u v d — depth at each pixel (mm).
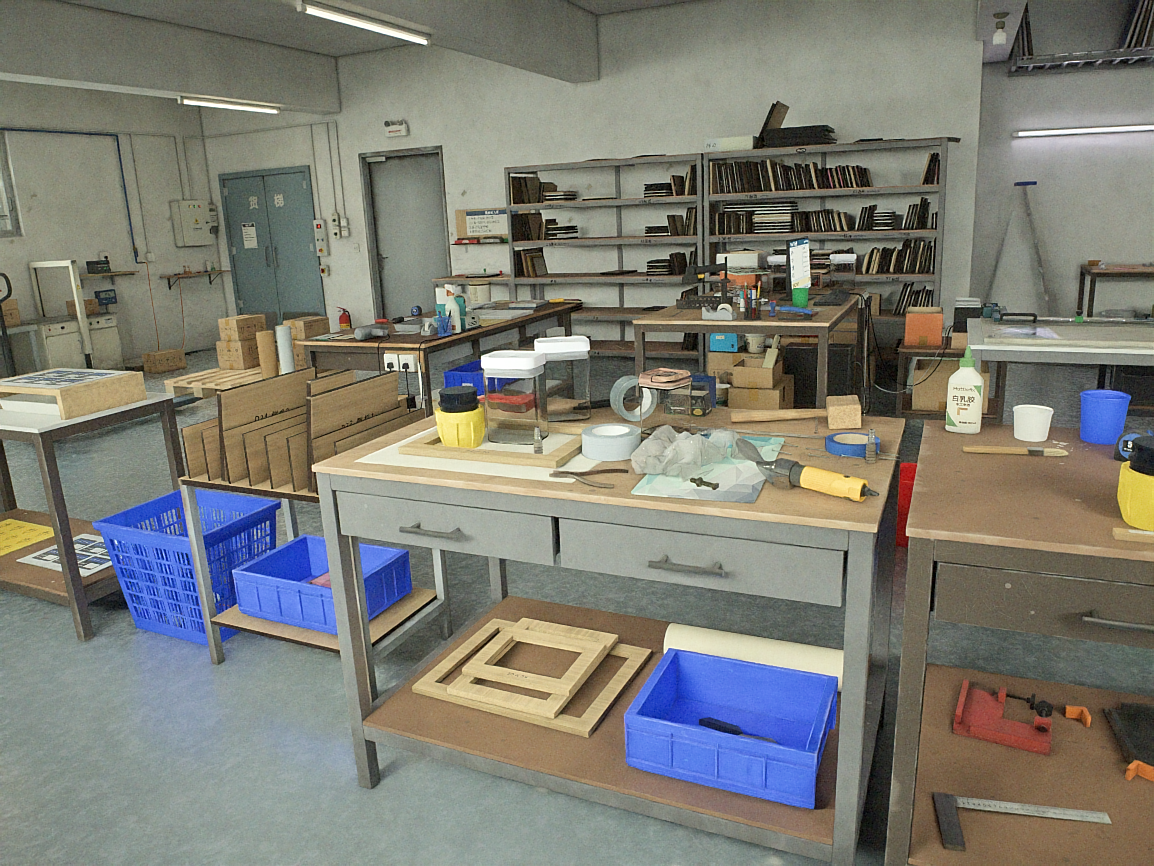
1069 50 7109
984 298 7898
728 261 4949
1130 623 1208
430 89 8427
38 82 6152
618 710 2003
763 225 6742
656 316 4012
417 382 7285
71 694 2532
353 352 4609
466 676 2117
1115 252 7348
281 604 2570
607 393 6482
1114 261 7369
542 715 1959
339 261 9440
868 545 1381
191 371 8460
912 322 4925
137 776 2132
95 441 5727
